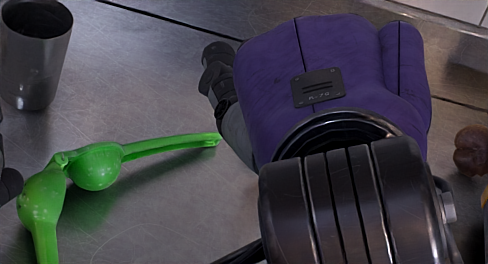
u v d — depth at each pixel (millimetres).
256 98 700
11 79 1051
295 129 605
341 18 745
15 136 1047
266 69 720
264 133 667
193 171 1070
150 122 1110
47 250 909
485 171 1160
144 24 1233
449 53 1221
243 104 715
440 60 1229
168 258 977
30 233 960
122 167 1051
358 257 503
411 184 503
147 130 1099
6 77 1054
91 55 1168
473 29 1206
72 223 981
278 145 613
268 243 509
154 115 1119
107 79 1144
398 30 732
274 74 712
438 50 1221
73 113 1092
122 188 1029
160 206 1024
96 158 978
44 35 1087
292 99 682
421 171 507
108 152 985
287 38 740
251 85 714
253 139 682
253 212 1048
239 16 1232
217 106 779
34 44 1012
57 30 1077
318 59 709
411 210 500
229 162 1093
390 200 501
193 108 1143
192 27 1274
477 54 1216
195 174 1068
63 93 1111
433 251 501
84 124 1083
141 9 1246
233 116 732
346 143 626
